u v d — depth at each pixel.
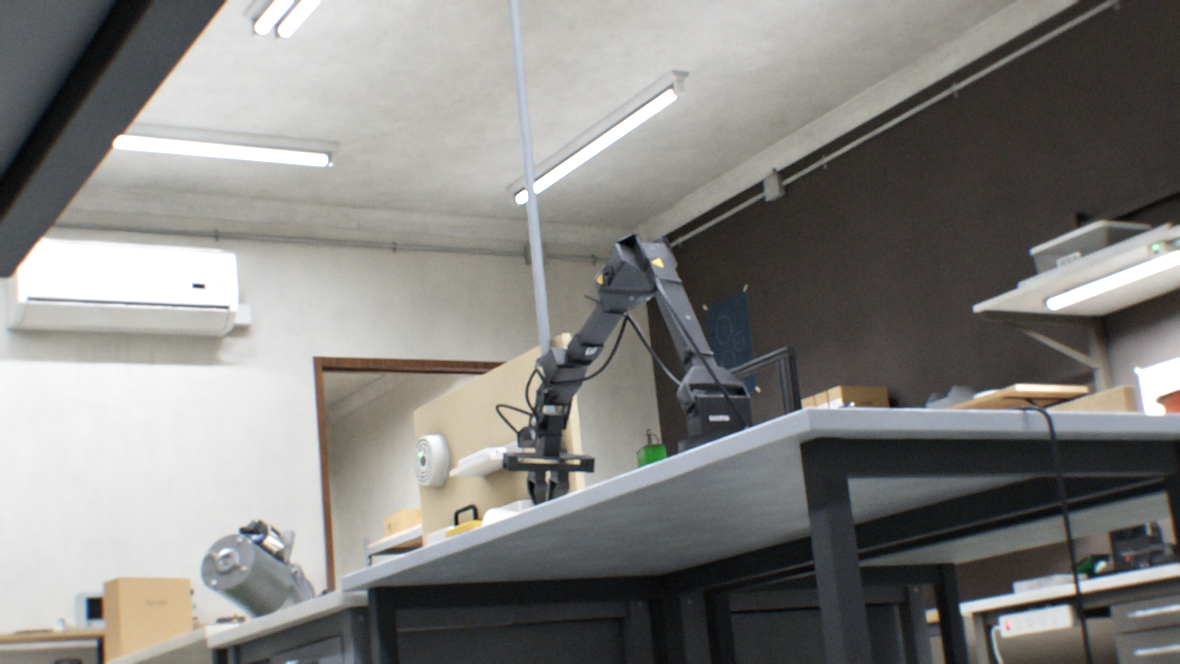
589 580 3.044
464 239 7.340
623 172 6.965
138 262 6.379
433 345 7.137
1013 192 5.766
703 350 2.489
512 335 7.338
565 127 6.404
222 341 6.683
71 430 6.305
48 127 0.480
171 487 6.437
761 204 6.997
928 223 6.124
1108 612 5.055
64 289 6.211
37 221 0.539
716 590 3.160
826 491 1.827
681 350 2.487
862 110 6.423
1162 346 5.200
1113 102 5.402
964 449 1.946
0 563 6.063
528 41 5.608
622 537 2.525
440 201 7.091
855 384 6.441
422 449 3.672
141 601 4.324
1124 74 5.367
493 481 3.463
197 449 6.524
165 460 6.451
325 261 6.989
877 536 2.607
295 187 6.751
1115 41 5.404
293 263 6.916
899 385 6.227
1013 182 5.767
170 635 4.358
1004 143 5.810
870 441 1.881
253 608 3.755
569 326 7.492
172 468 6.457
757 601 3.346
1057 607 4.525
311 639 3.086
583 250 7.630
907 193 6.227
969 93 5.967
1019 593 4.634
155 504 6.390
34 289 6.159
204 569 3.724
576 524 2.334
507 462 2.813
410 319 7.115
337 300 6.971
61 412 6.304
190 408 6.551
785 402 3.565
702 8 5.492
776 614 3.443
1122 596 4.377
